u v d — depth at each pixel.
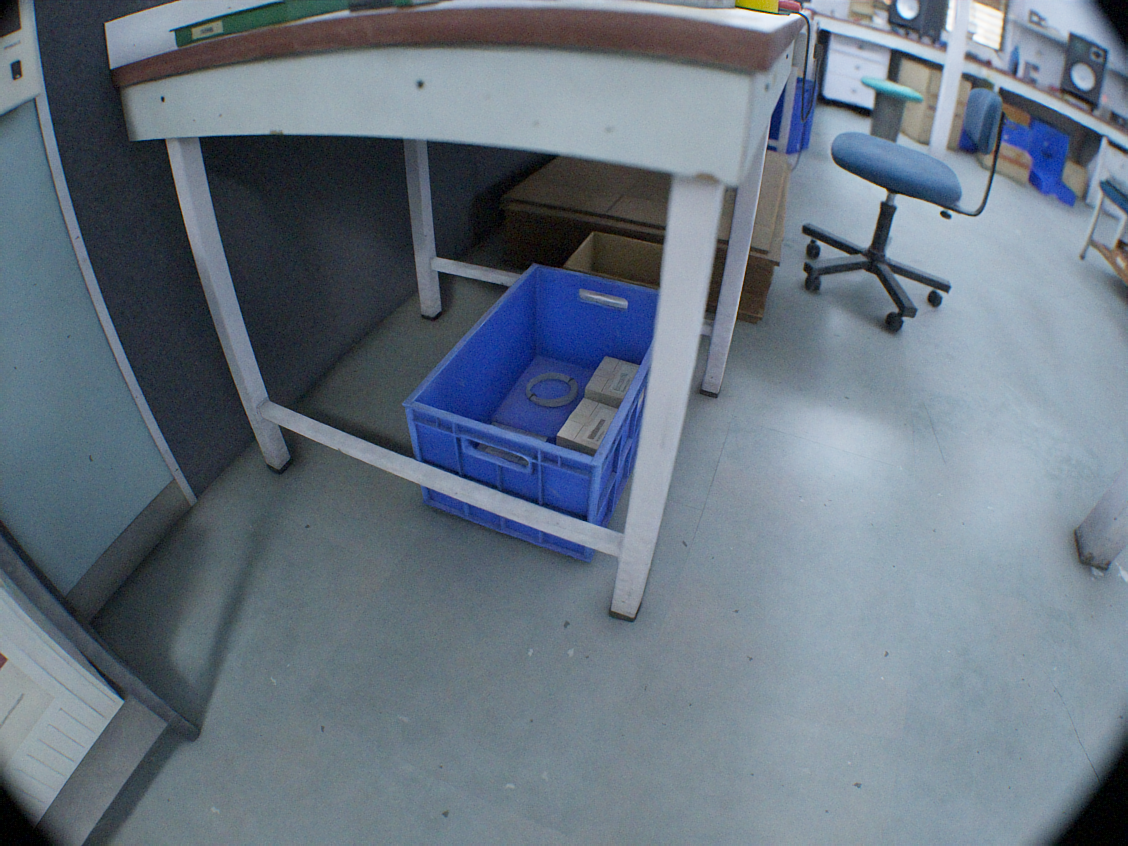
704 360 1.433
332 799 0.655
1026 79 3.321
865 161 1.378
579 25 0.390
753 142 0.483
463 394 1.090
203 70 0.564
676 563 0.991
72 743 0.528
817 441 1.219
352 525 1.040
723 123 0.407
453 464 0.978
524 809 0.668
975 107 1.297
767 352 1.465
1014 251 2.201
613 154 0.460
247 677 0.788
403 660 0.842
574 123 0.456
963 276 1.909
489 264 1.788
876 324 1.593
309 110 0.547
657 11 0.380
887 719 0.733
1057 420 1.269
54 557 0.728
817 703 0.773
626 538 0.779
